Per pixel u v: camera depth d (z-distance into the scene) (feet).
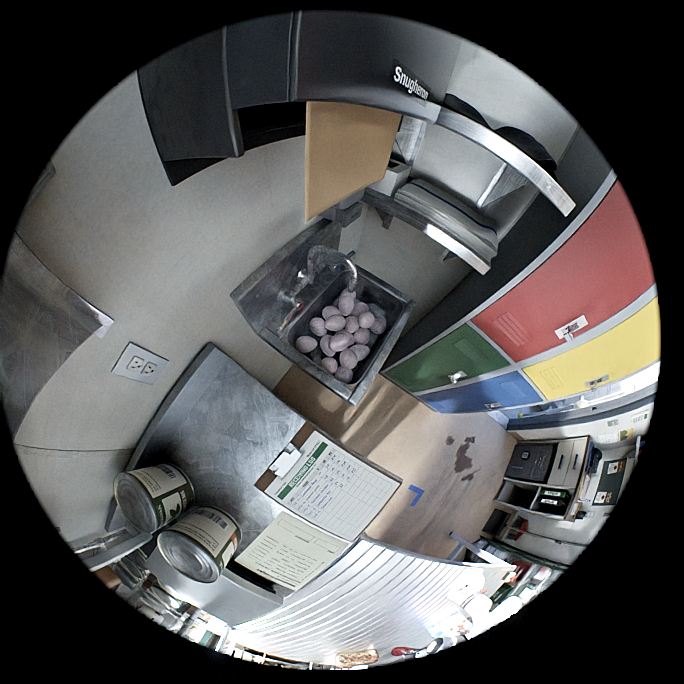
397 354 3.811
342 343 1.964
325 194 0.520
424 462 3.891
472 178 1.186
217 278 1.078
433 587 0.819
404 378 3.801
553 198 0.341
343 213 1.362
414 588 0.868
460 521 3.118
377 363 1.798
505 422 4.287
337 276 2.155
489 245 1.189
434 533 3.031
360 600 0.821
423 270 2.676
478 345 1.817
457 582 0.778
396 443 4.066
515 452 3.775
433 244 2.214
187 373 1.206
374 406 4.376
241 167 0.669
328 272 2.163
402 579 0.977
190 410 1.381
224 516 1.018
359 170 0.555
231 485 1.199
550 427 2.524
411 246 2.476
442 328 2.165
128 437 0.842
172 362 1.078
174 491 0.891
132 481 0.632
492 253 1.210
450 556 2.196
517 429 3.725
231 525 0.973
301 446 1.384
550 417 2.681
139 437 0.967
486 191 1.186
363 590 0.919
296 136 0.707
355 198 1.288
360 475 1.315
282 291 1.672
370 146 0.477
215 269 1.017
